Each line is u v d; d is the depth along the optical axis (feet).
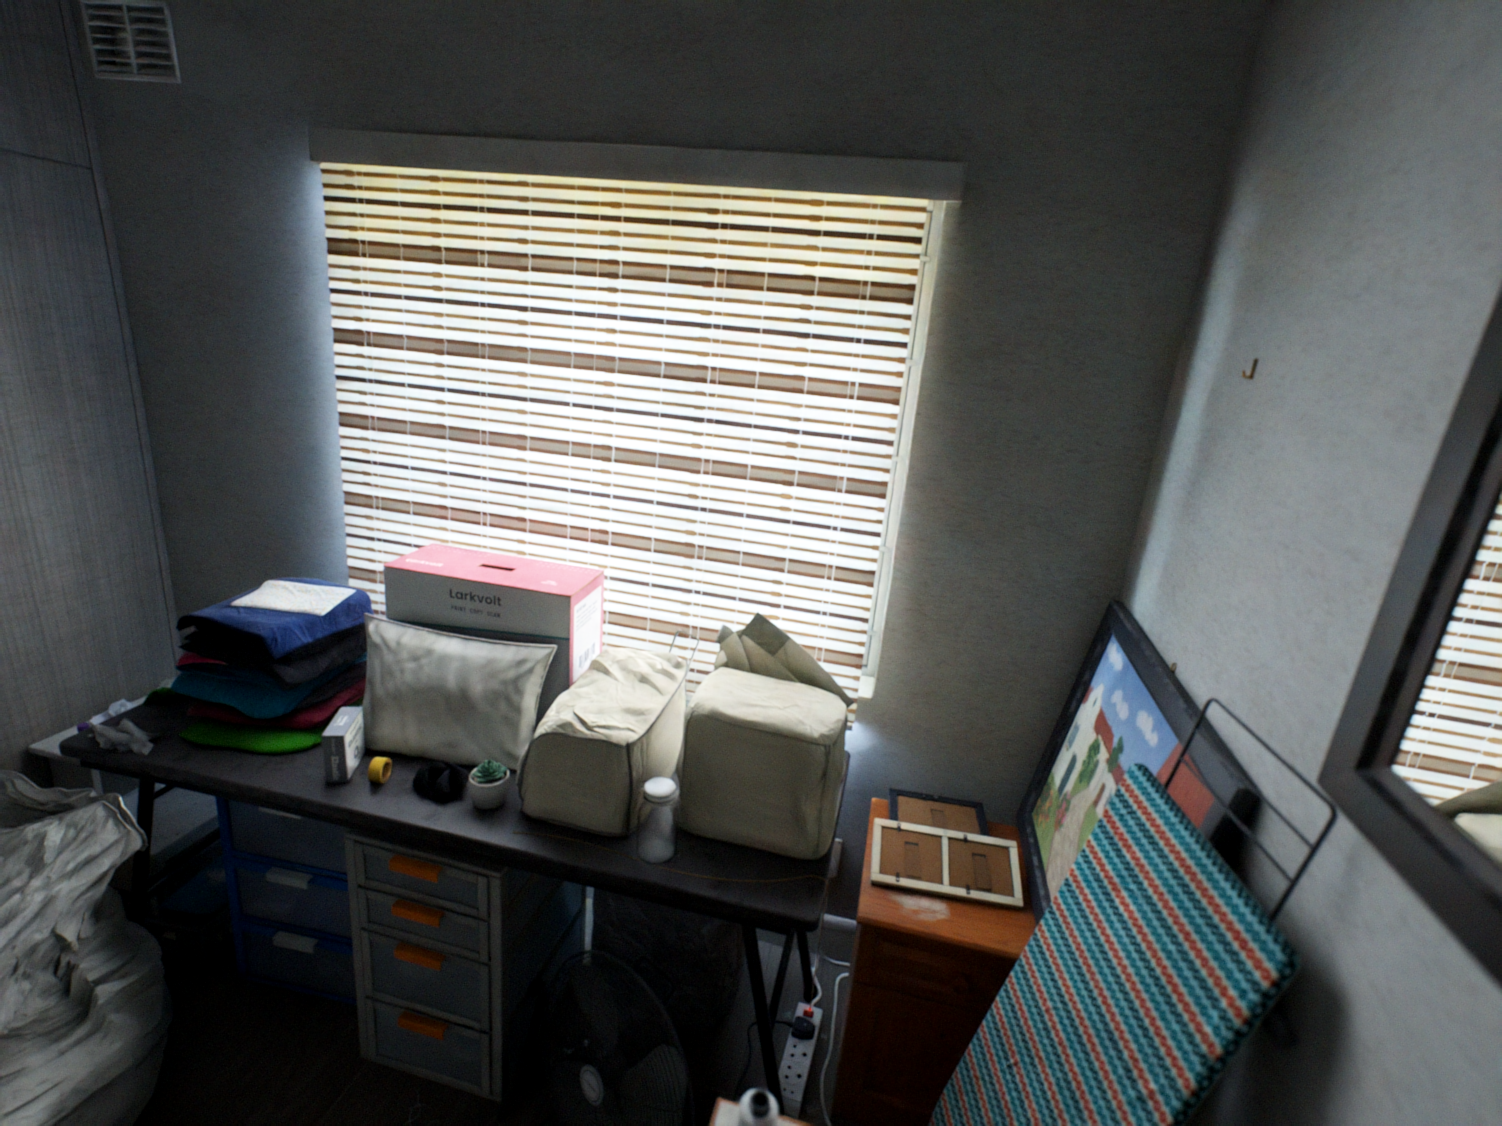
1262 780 3.302
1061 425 5.506
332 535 7.219
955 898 5.332
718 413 5.901
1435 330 2.636
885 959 5.212
